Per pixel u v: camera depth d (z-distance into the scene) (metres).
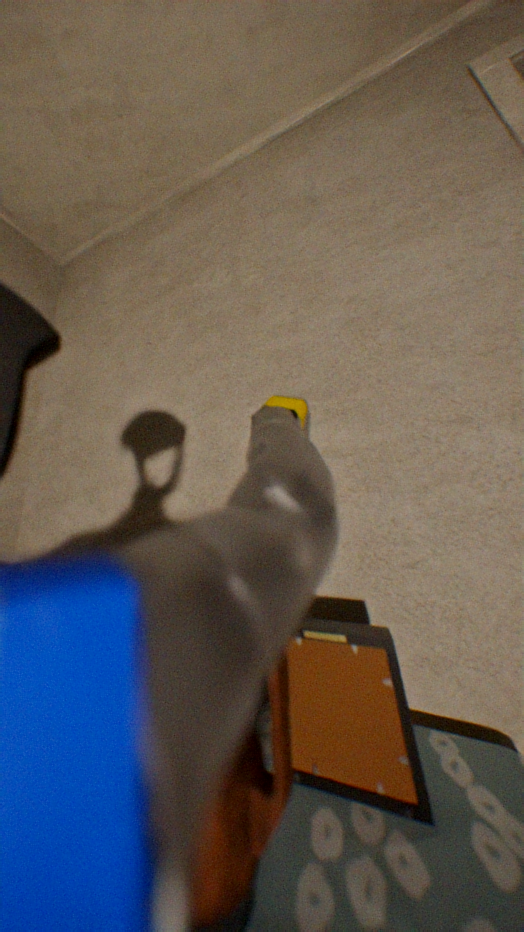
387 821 0.263
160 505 0.718
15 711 0.050
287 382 0.653
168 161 0.986
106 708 0.057
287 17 0.705
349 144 0.762
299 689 0.326
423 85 0.707
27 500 0.970
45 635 0.057
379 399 0.555
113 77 0.791
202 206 0.978
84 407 0.969
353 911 0.205
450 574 0.440
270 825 0.199
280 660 0.228
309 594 0.127
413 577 0.459
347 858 0.236
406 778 0.273
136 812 0.053
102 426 0.900
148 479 0.759
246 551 0.111
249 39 0.736
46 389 1.108
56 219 1.163
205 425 0.723
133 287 1.032
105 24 0.705
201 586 0.088
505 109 0.587
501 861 0.230
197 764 0.065
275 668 0.223
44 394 1.105
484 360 0.495
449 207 0.595
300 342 0.666
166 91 0.821
